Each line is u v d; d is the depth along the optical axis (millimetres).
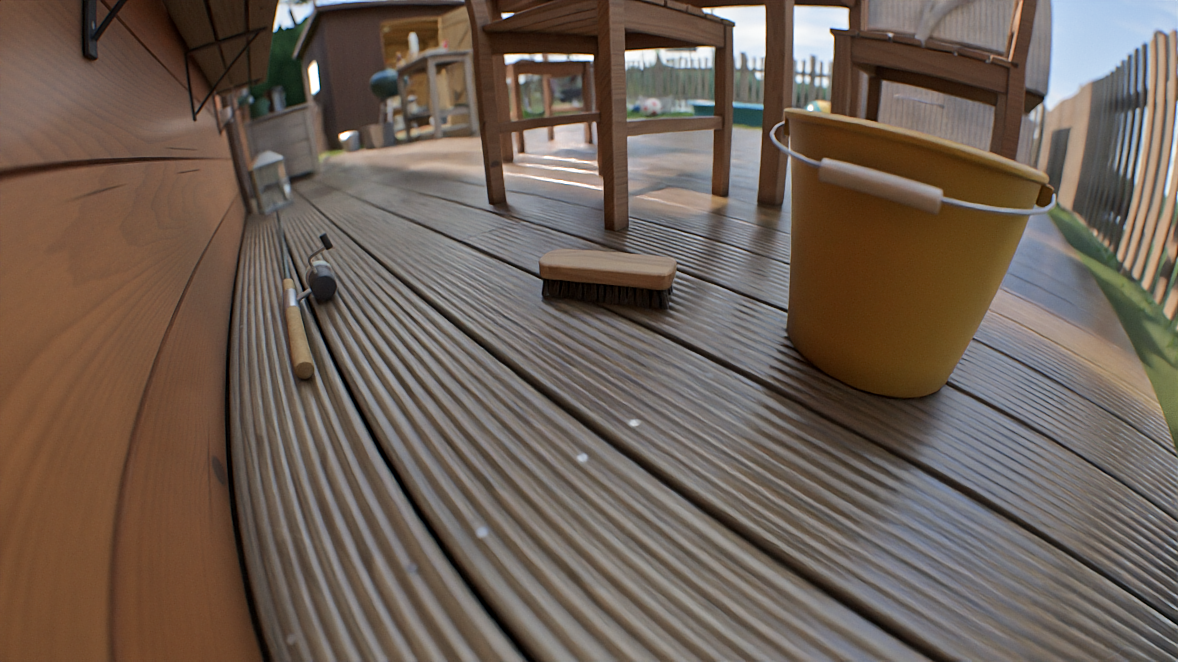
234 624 167
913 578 207
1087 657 107
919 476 275
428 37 7188
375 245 805
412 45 3241
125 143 206
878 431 320
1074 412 297
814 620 201
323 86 5075
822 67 4141
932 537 229
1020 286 582
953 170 212
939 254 254
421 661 190
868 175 240
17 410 56
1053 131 1986
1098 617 124
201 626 131
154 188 294
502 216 892
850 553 234
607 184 717
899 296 292
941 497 256
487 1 1231
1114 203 805
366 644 193
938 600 190
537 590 231
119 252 189
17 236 61
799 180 338
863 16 933
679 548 253
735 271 597
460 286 593
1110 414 279
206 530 202
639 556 249
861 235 290
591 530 267
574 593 229
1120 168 717
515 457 323
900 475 281
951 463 279
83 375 115
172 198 367
